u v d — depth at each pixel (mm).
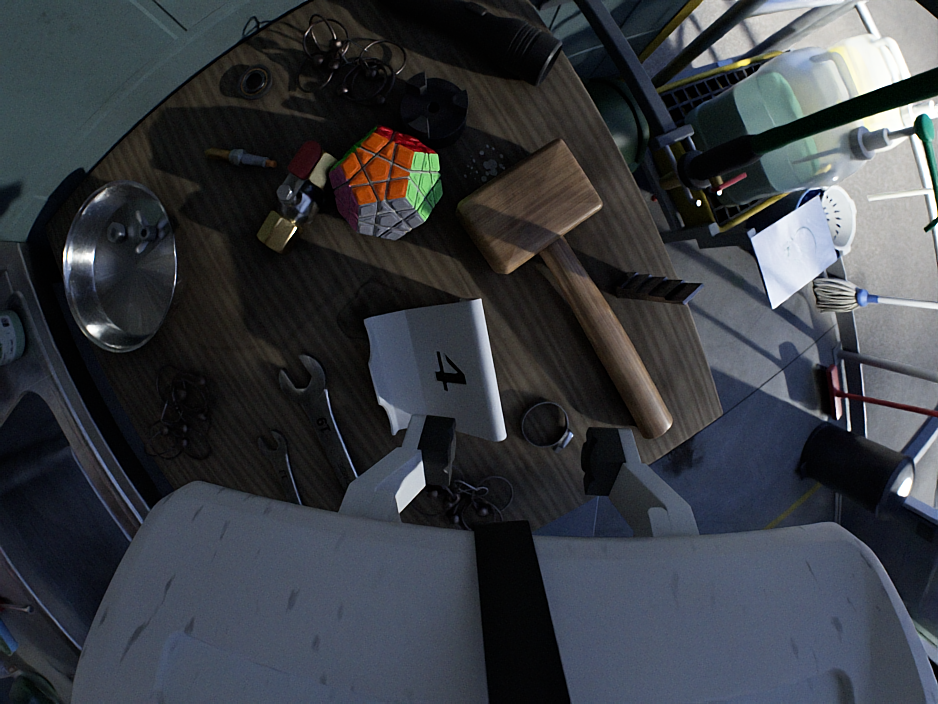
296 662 53
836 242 989
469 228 267
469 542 78
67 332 279
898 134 388
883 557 1180
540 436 338
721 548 73
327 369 311
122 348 250
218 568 66
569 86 286
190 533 71
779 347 1307
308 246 291
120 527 528
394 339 309
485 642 55
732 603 62
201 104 256
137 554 63
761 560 69
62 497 437
